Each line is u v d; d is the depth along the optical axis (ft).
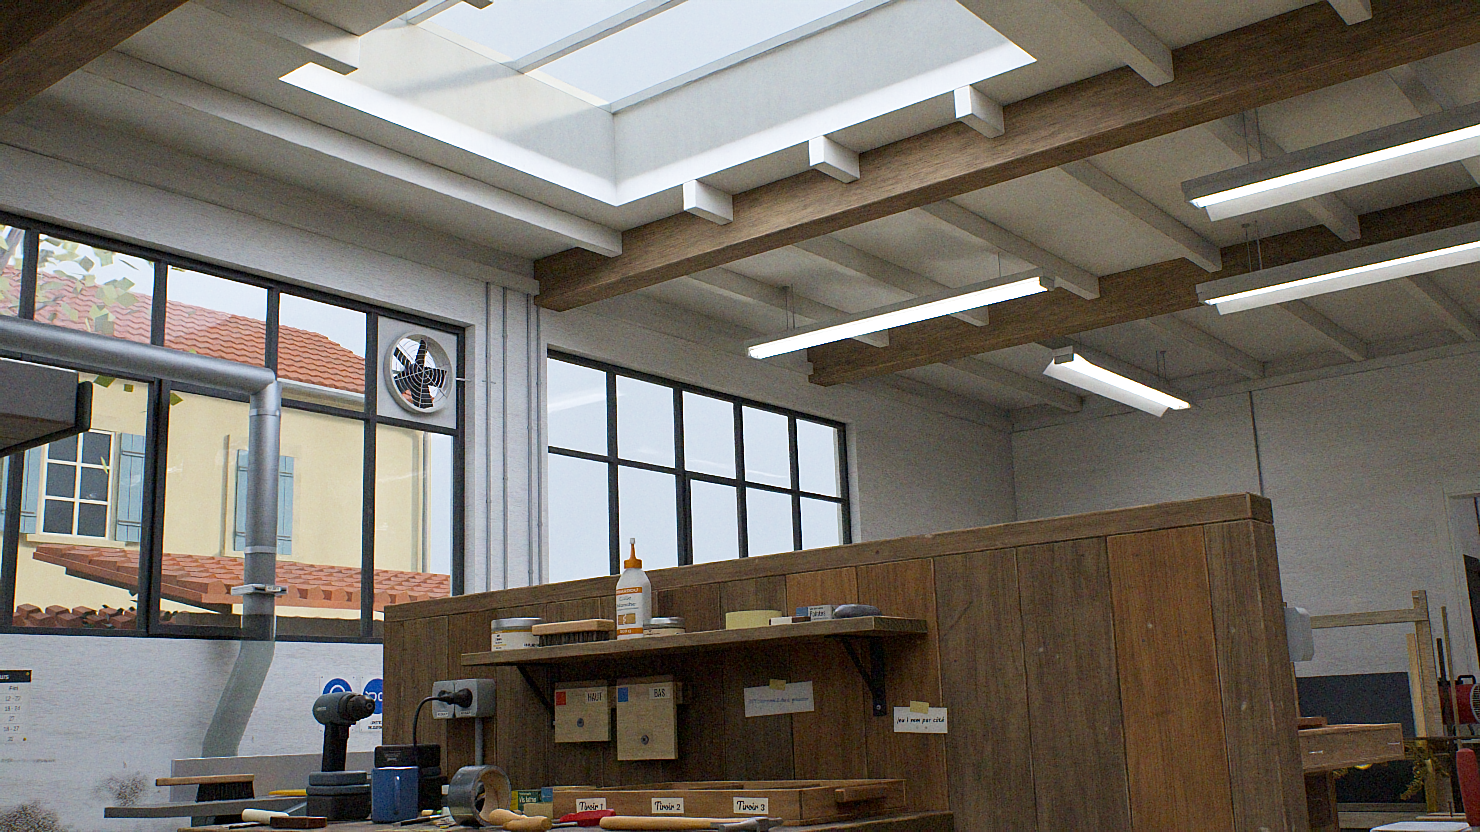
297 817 7.906
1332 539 26.286
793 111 16.487
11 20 12.350
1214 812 6.524
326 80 14.785
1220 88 14.039
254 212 16.423
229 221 16.266
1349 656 25.814
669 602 8.756
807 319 22.298
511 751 9.433
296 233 16.965
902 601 7.718
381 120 15.356
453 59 16.267
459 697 9.462
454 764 9.762
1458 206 18.692
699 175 17.274
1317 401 26.806
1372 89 15.538
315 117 15.221
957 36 15.205
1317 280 19.062
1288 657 6.709
